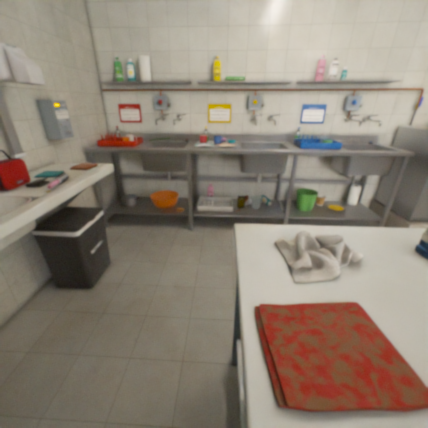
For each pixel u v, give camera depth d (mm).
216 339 1451
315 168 2901
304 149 2340
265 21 2317
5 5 1496
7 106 1524
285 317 535
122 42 2453
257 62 2464
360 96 2493
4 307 1537
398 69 2429
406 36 2314
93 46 2481
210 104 2654
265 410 384
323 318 536
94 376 1248
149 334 1479
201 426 1059
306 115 2648
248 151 2252
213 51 2444
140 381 1227
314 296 613
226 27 2353
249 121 2714
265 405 390
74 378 1239
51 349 1384
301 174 2942
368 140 2716
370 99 2554
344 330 505
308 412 382
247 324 534
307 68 2464
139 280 1931
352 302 579
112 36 2436
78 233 1610
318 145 2336
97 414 1097
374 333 498
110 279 1939
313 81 2372
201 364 1310
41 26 1788
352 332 501
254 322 539
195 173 2950
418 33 2300
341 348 467
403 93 2516
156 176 3009
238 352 1144
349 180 2941
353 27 2304
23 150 1650
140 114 2739
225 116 2699
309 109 2621
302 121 2677
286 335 494
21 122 1629
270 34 2359
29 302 1708
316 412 383
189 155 2331
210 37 2395
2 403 1137
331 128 2697
